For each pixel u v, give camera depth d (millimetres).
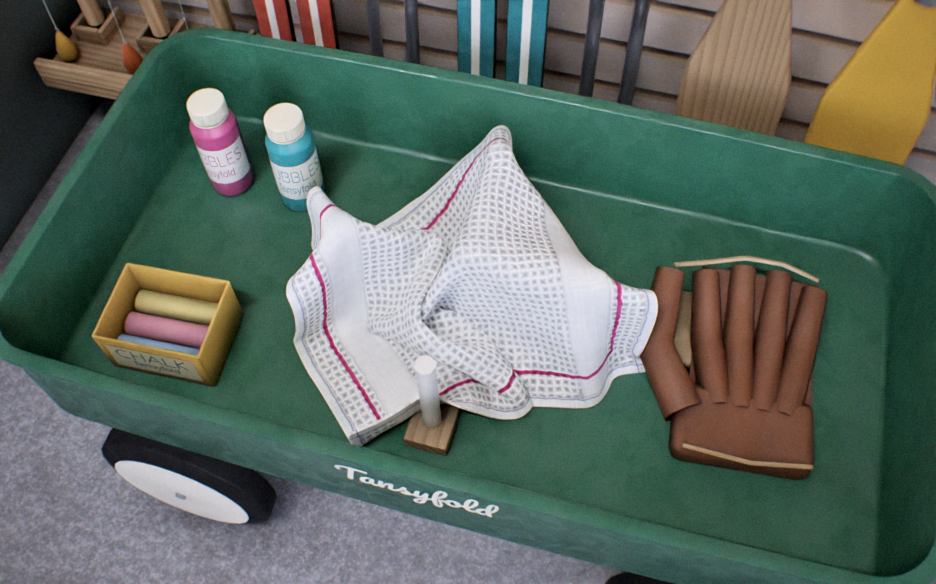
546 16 958
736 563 660
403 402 821
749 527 768
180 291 872
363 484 743
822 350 861
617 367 849
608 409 830
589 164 934
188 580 963
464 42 1017
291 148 872
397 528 995
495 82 884
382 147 1001
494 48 1015
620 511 778
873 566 745
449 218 901
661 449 809
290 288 792
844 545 758
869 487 785
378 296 863
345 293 850
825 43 980
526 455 807
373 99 941
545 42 989
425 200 917
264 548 983
